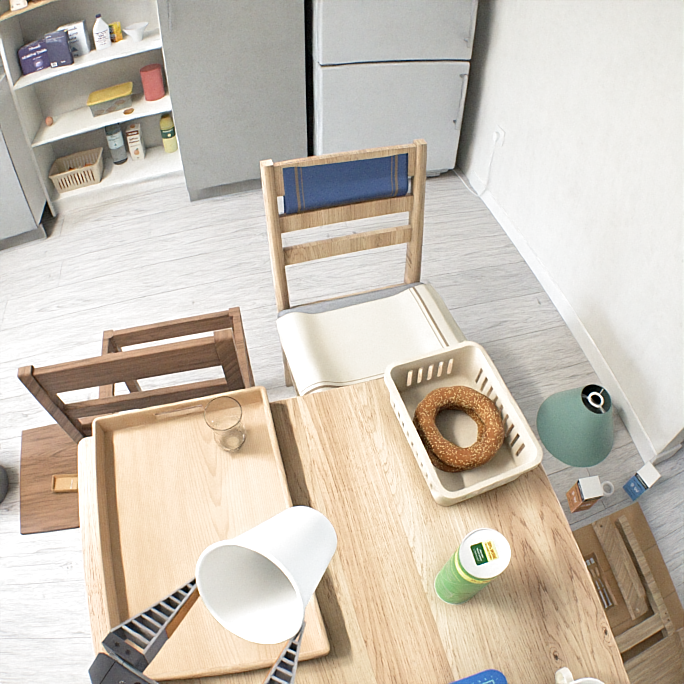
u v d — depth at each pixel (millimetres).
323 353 1324
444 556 761
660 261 1437
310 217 1310
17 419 1718
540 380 1882
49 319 2032
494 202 2445
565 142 1780
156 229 2389
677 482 1596
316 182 1247
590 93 1541
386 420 914
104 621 667
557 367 1920
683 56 1062
